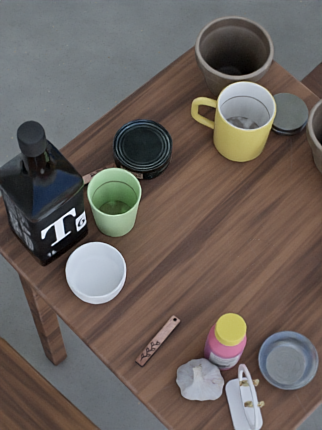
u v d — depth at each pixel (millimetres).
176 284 1171
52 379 1813
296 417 1098
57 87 2128
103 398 1800
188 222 1212
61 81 2136
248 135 1177
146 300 1160
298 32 2231
